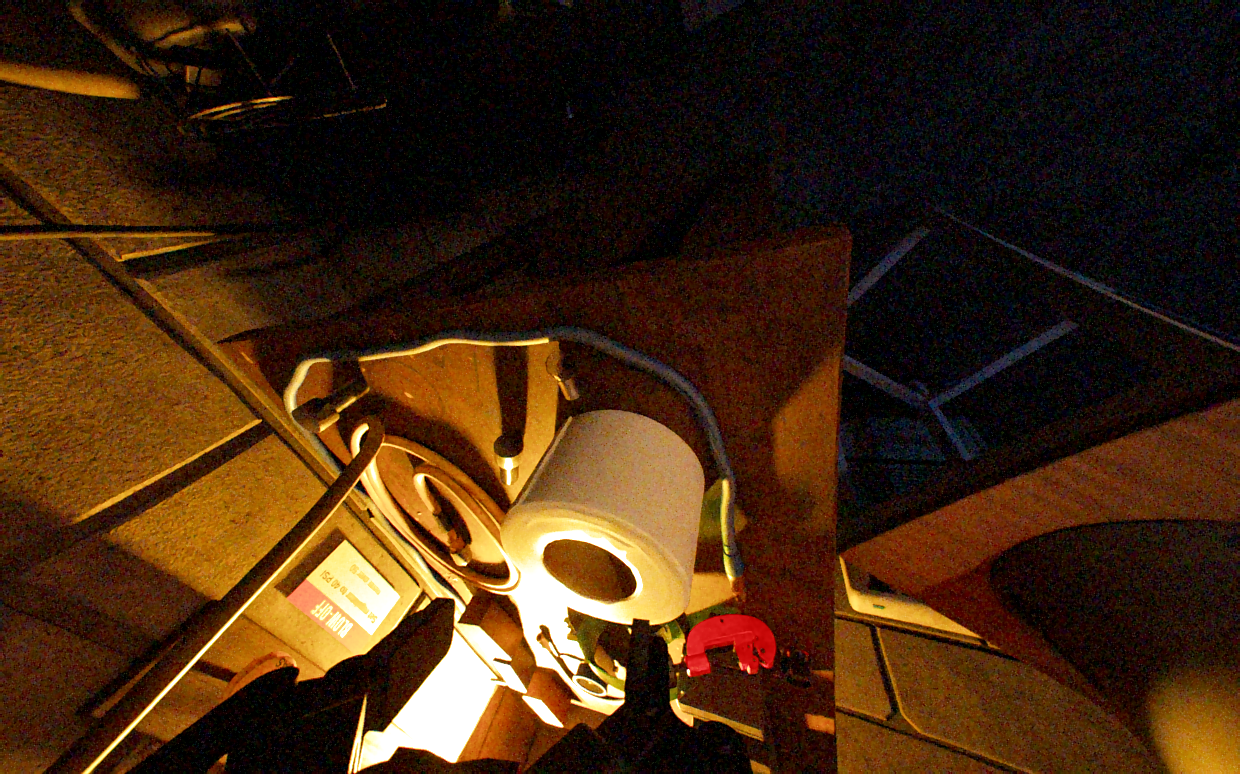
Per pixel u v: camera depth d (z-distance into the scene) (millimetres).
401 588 681
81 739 206
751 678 492
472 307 317
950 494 450
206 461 472
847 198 936
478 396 379
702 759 95
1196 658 351
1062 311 460
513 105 1040
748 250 236
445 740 761
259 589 249
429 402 409
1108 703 400
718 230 385
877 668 948
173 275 456
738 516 363
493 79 528
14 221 386
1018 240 900
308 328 402
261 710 110
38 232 299
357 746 101
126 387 424
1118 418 369
